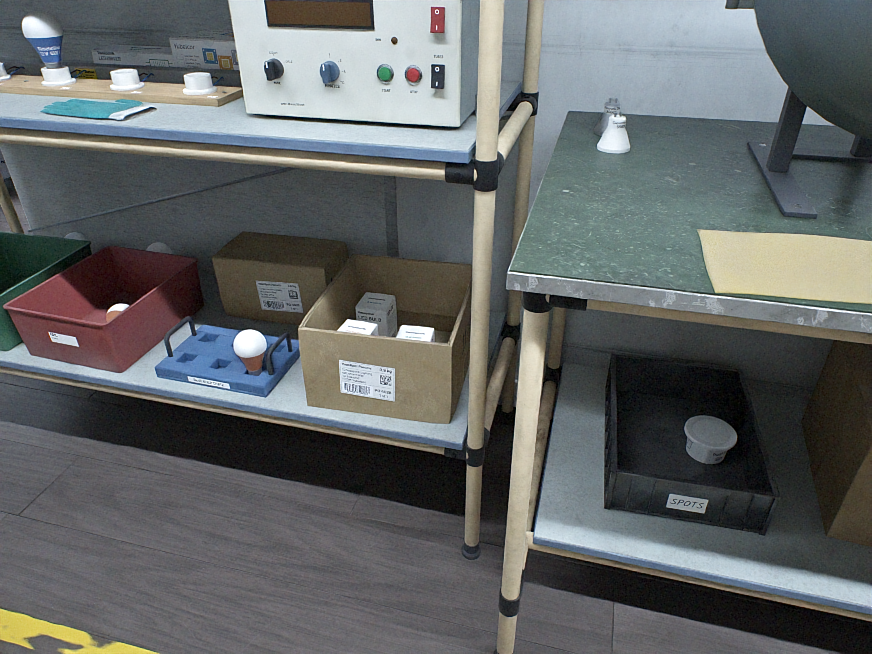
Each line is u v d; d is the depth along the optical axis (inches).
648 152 37.64
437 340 52.38
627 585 46.32
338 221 58.22
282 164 35.05
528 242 26.95
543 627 43.57
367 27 32.63
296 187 57.50
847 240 26.84
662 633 43.15
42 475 56.05
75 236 61.09
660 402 51.23
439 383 41.81
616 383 52.22
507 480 55.20
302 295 53.01
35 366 50.00
